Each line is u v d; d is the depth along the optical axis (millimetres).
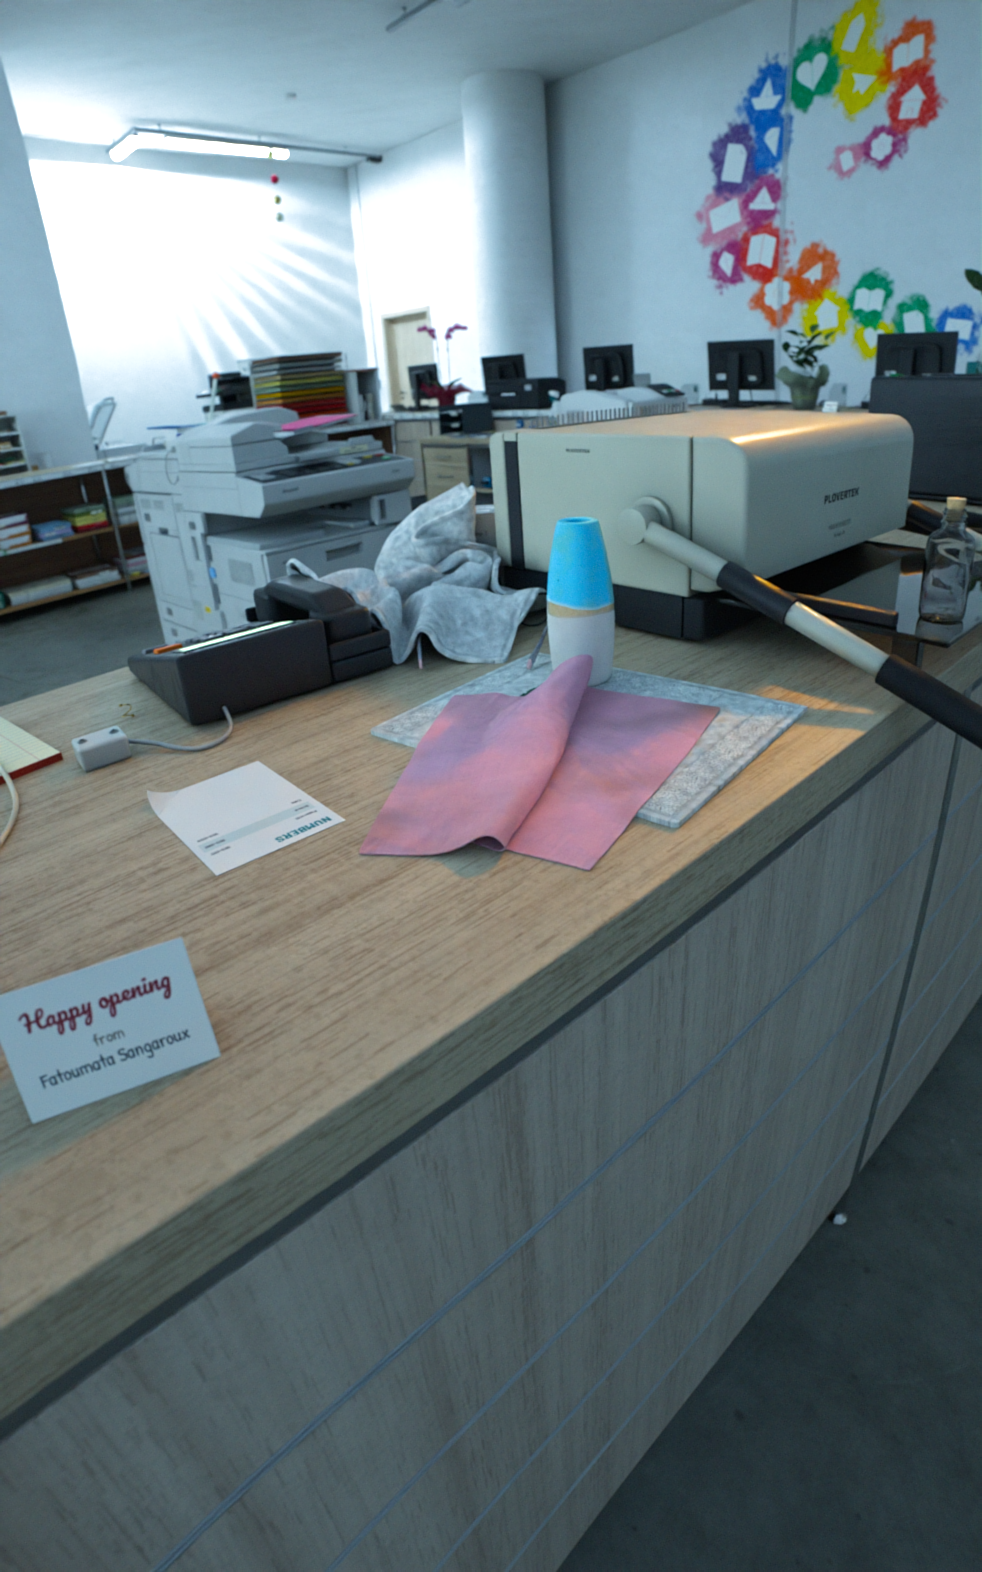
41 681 3979
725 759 560
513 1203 467
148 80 7140
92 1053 324
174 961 337
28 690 3868
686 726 609
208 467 2691
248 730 675
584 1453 715
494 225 8304
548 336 8939
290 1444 389
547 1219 503
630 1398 755
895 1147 1321
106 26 6107
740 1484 909
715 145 7166
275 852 498
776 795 519
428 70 7506
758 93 6724
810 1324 1073
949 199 6026
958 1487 889
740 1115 695
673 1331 777
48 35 6181
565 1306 568
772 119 6726
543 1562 737
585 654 663
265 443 2603
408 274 10700
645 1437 843
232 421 3257
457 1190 421
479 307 8884
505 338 8825
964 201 5960
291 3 5987
